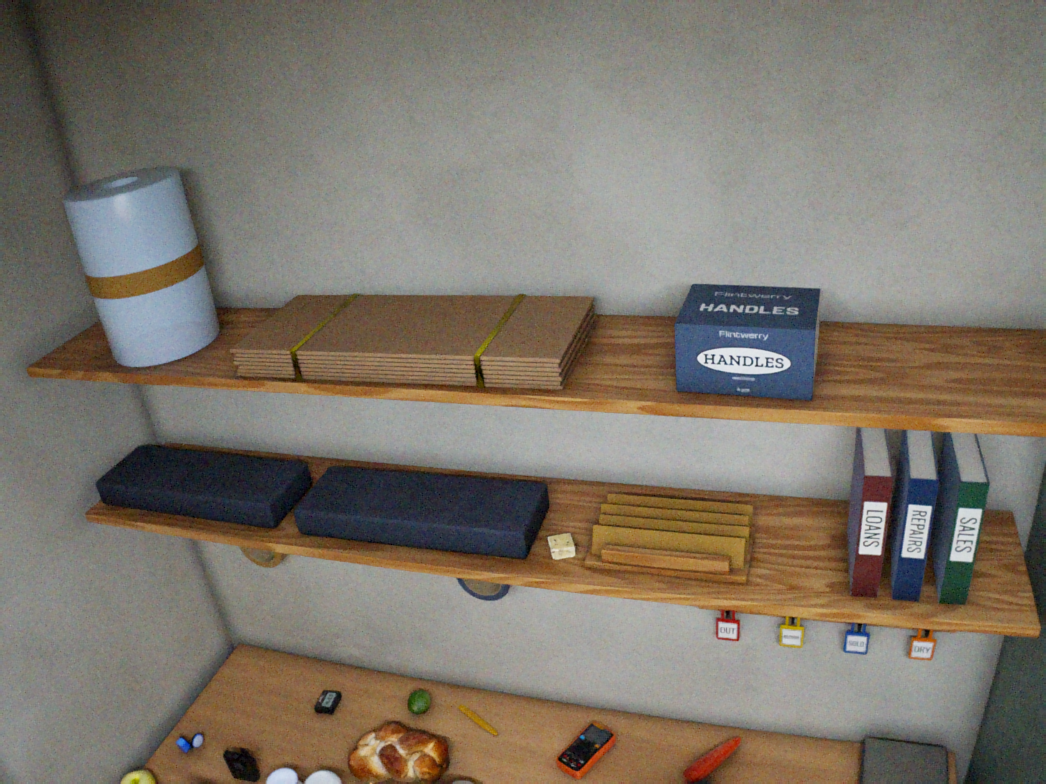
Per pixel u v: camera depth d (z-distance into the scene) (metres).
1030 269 1.184
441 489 1.536
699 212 1.306
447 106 1.348
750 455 1.478
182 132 1.521
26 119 1.525
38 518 1.609
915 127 1.147
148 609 1.914
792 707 1.725
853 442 1.405
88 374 1.487
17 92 1.499
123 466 1.732
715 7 1.157
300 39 1.367
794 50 1.151
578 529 1.481
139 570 1.885
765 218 1.278
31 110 1.534
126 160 1.589
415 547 1.483
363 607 1.979
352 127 1.415
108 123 1.561
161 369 1.451
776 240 1.288
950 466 1.191
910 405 1.078
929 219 1.200
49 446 1.631
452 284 1.500
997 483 1.355
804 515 1.436
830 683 1.664
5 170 1.491
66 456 1.674
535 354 1.220
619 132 1.285
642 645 1.767
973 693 1.569
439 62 1.317
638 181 1.313
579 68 1.257
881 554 1.204
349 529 1.507
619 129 1.283
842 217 1.240
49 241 1.603
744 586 1.305
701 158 1.266
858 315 1.302
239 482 1.630
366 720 1.935
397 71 1.345
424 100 1.355
